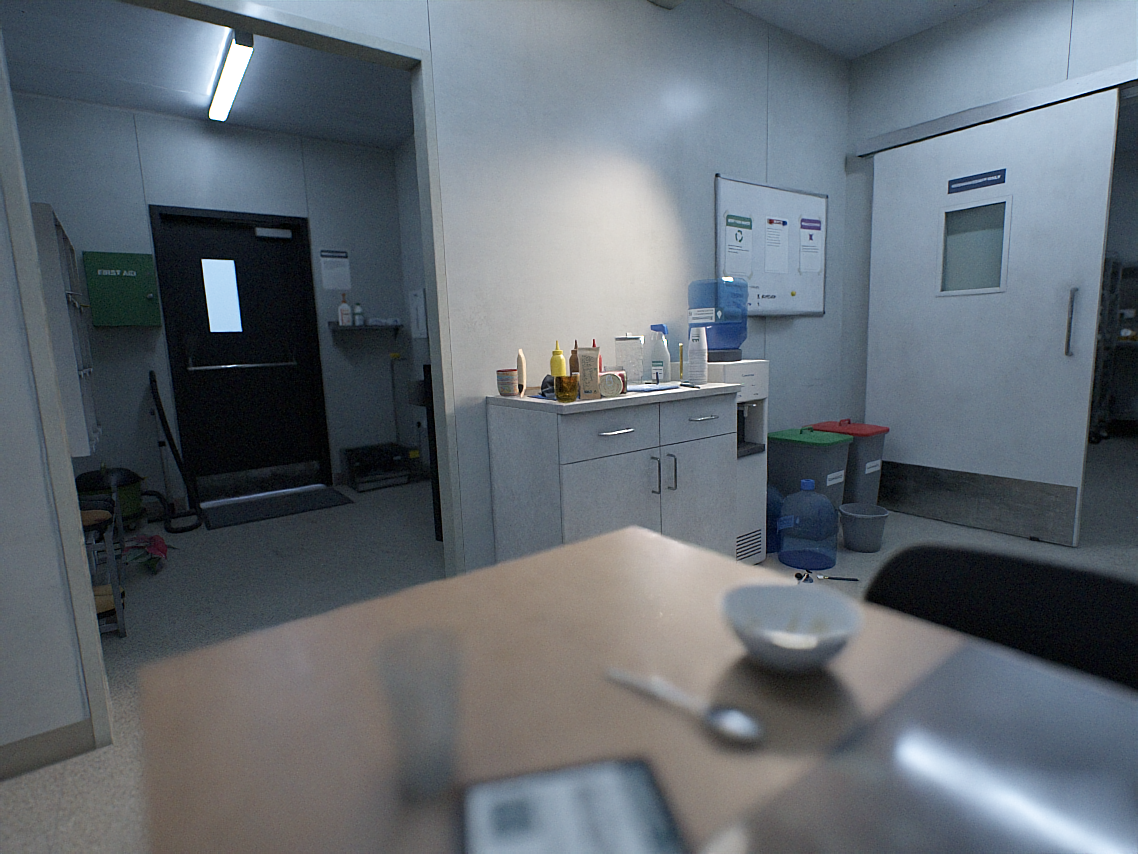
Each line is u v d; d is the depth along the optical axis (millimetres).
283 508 4155
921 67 3251
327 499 4356
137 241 3928
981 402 3151
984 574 823
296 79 3532
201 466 4330
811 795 474
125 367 3954
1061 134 2762
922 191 3262
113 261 3746
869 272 3604
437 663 695
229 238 4296
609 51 2508
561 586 899
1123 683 713
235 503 4371
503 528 2322
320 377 4678
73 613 1627
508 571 966
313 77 3514
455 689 641
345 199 4672
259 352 4482
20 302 1503
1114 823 437
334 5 1866
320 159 4538
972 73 3066
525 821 445
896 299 3437
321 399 4699
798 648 602
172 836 460
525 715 592
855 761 509
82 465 3871
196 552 3326
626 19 2544
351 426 4869
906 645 696
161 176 3970
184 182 4048
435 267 2143
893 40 3325
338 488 4720
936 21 3134
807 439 3076
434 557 3110
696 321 2658
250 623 2433
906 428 3476
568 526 1984
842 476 3154
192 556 3263
